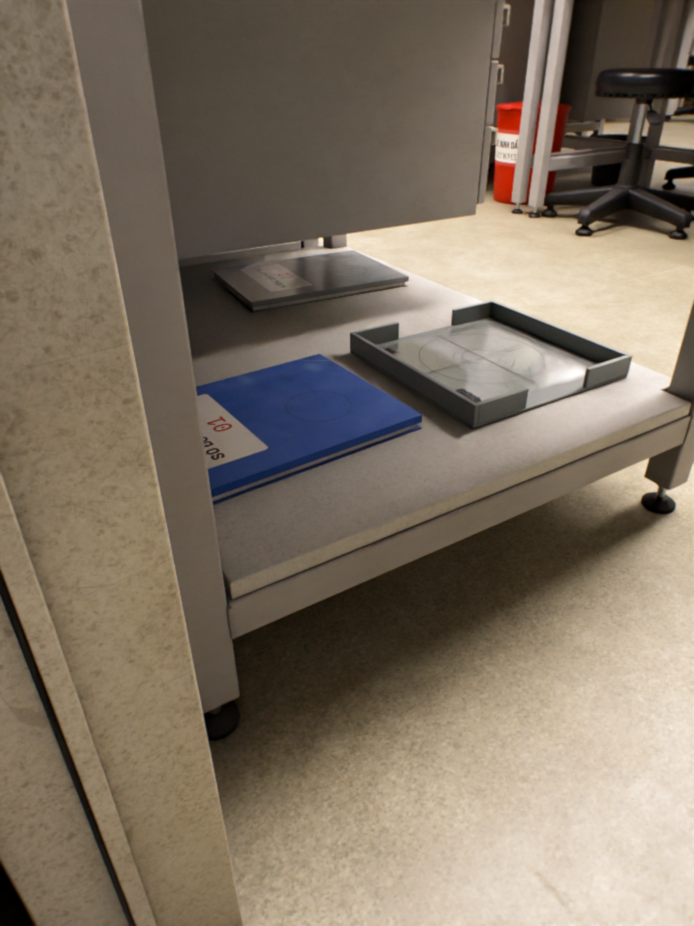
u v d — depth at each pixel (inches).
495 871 19.33
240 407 28.76
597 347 33.72
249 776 21.90
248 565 20.90
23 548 9.00
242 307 42.23
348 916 18.34
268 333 38.27
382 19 31.97
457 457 26.44
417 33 33.24
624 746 22.80
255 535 22.21
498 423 28.86
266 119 31.19
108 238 8.23
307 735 23.21
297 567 21.46
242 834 20.27
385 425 27.31
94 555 10.19
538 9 85.14
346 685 25.04
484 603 28.75
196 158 30.31
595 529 33.18
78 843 12.98
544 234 87.22
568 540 32.44
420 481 24.97
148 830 13.96
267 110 31.03
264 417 27.96
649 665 25.81
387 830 20.36
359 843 20.03
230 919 17.50
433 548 24.76
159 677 12.11
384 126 34.58
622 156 99.35
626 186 88.96
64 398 8.84
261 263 48.56
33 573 9.26
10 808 11.62
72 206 7.85
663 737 23.09
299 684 25.09
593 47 111.17
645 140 112.77
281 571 21.14
